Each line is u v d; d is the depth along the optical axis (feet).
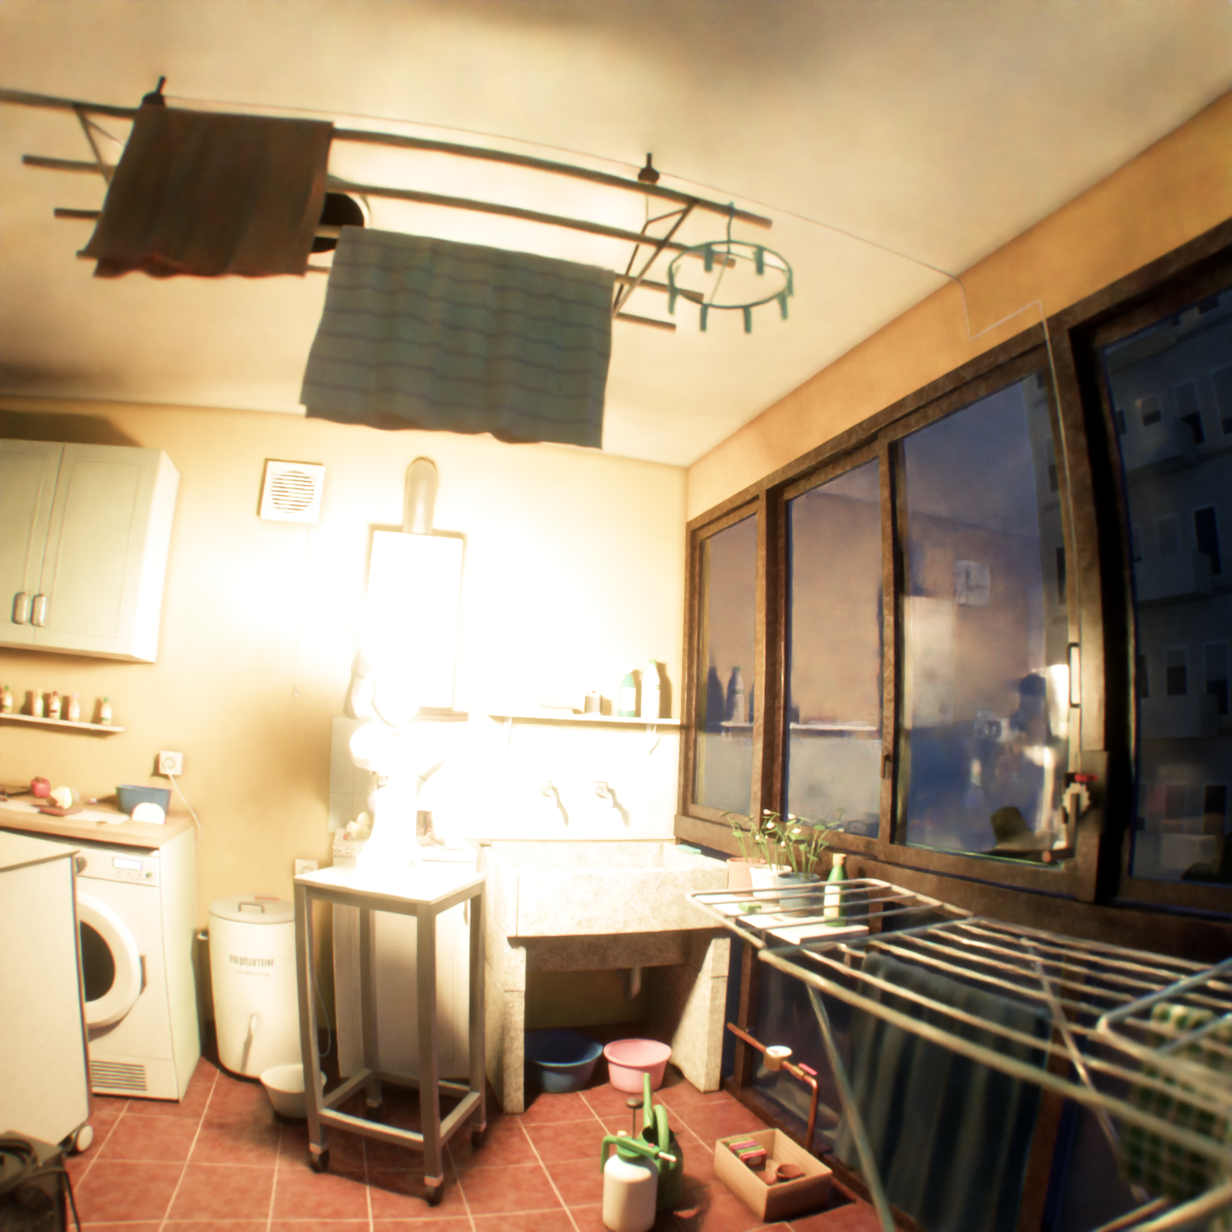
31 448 6.908
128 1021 5.910
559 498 10.164
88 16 3.020
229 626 8.550
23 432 7.724
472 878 6.482
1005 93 3.540
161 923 6.229
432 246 4.160
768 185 4.804
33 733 7.483
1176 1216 1.572
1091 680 4.301
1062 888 4.321
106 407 8.174
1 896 4.226
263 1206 4.633
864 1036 3.722
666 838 10.119
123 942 5.944
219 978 6.987
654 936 8.533
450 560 8.855
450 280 4.197
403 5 3.192
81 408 8.044
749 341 7.149
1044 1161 3.808
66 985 4.913
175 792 8.089
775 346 7.209
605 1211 5.071
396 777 9.033
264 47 3.366
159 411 8.437
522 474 10.026
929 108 3.799
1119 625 4.257
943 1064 3.137
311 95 3.811
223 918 7.040
